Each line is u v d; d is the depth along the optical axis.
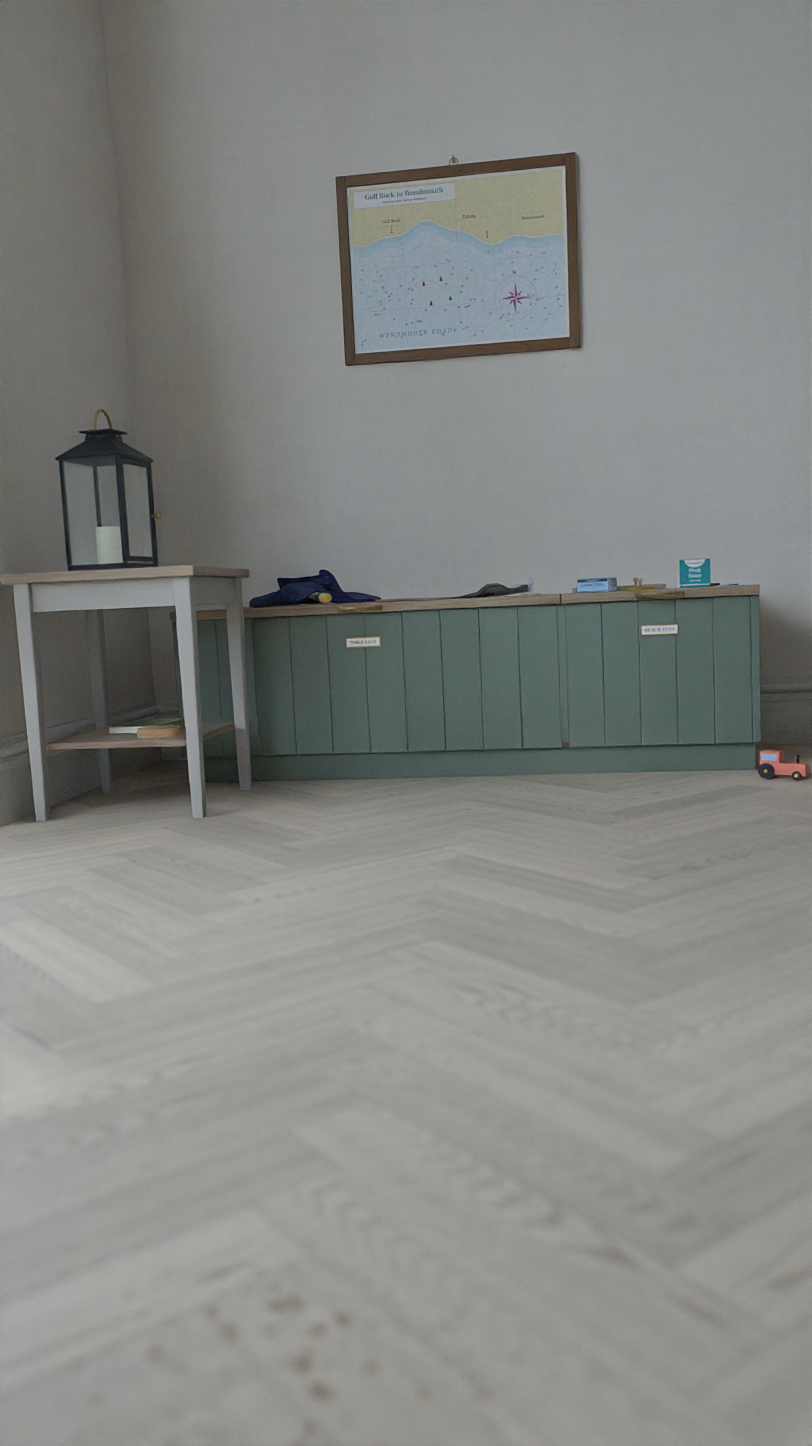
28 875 2.110
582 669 2.928
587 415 3.339
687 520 3.332
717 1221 0.865
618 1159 0.963
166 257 3.459
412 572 3.459
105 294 3.344
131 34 3.403
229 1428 0.675
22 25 2.900
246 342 3.453
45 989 1.466
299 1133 1.036
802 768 2.725
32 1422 0.689
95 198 3.300
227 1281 0.818
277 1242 0.863
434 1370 0.715
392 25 3.299
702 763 2.927
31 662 2.607
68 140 3.137
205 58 3.381
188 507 3.533
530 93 3.267
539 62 3.255
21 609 2.596
